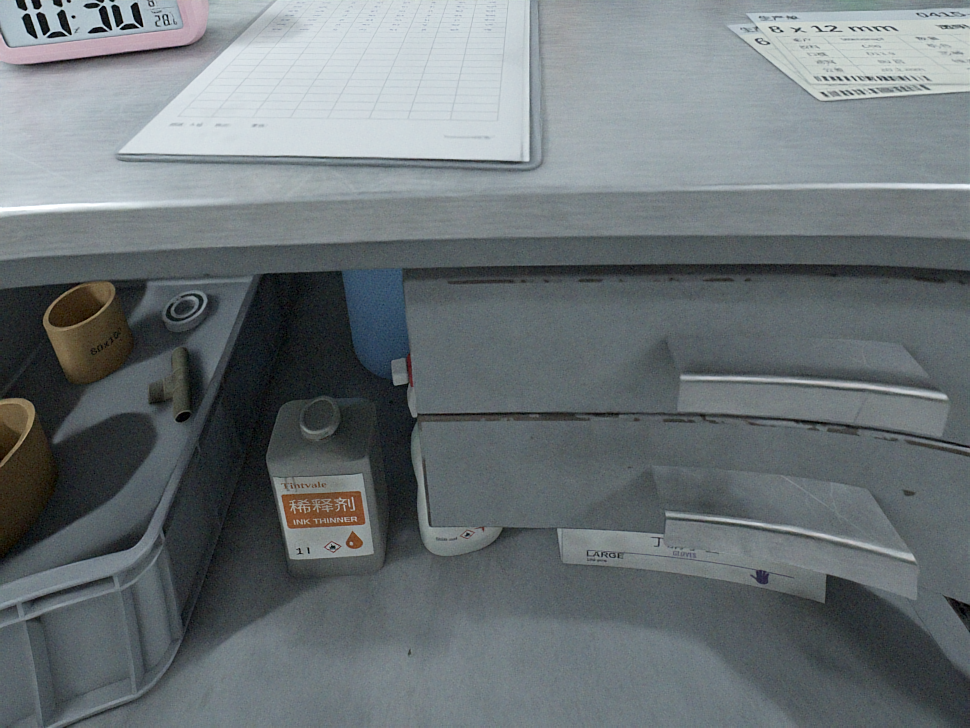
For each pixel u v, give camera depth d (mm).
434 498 429
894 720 617
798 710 609
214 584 675
